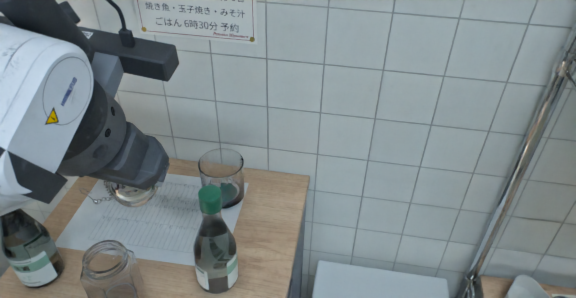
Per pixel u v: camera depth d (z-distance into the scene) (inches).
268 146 36.29
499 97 30.32
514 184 32.98
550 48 27.73
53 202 45.46
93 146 15.47
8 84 11.18
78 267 29.78
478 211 36.91
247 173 37.03
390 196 37.48
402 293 40.08
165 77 18.00
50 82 11.70
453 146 33.37
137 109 36.13
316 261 44.41
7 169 11.13
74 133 13.24
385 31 28.78
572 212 35.38
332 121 33.76
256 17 29.55
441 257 41.08
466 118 31.73
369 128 33.60
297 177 36.77
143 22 31.14
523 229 37.33
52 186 12.82
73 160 15.39
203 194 24.20
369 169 36.05
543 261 39.25
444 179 35.43
